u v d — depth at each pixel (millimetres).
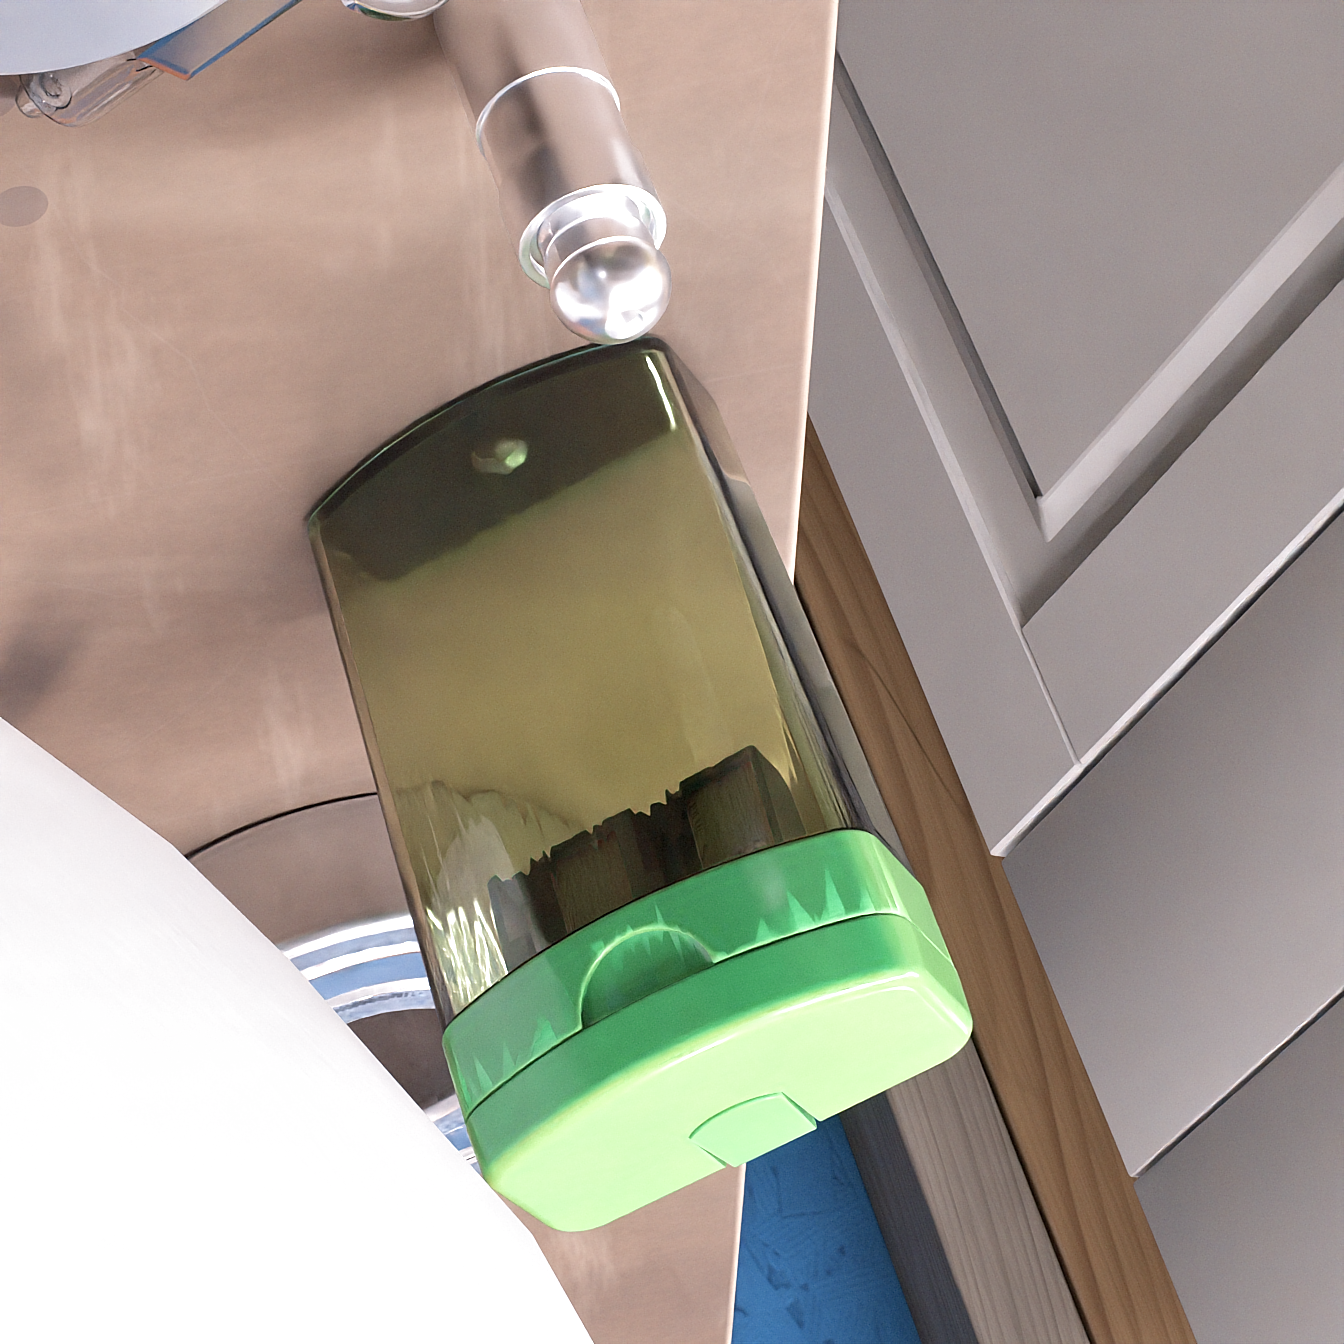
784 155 306
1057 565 1165
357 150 291
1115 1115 1103
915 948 281
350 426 319
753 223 312
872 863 285
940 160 1233
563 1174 288
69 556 322
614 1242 467
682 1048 278
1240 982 1065
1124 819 1117
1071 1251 1230
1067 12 1185
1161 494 1119
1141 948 1103
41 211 286
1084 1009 1121
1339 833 1039
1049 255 1178
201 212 291
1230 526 1091
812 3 292
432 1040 395
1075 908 1131
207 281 298
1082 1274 1225
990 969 1300
